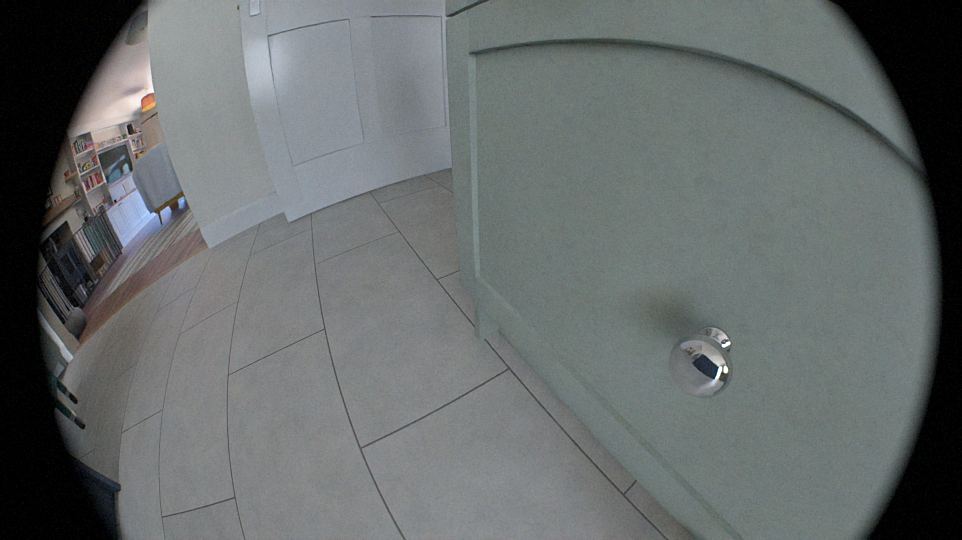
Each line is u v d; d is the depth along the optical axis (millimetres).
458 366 474
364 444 355
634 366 180
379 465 332
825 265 50
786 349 75
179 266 761
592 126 132
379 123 951
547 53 126
